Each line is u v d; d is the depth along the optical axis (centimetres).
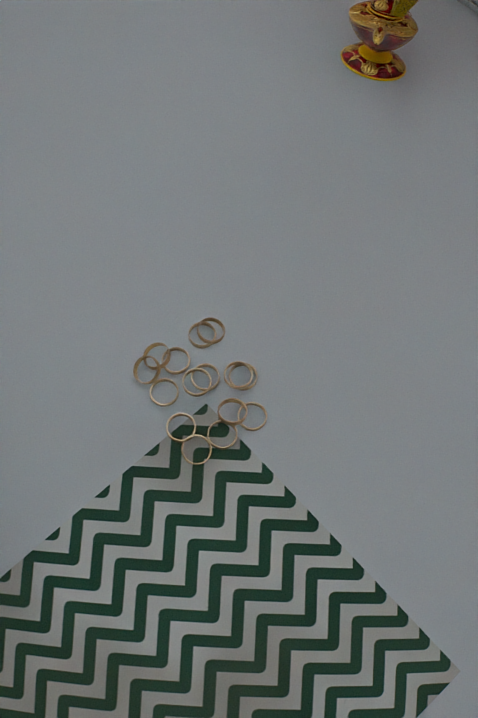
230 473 41.6
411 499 41.5
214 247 47.6
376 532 40.8
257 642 38.1
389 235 48.4
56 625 38.2
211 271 46.9
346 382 44.1
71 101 53.3
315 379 44.2
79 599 38.8
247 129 52.0
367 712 36.7
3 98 53.8
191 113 52.6
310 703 36.9
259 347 44.9
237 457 41.9
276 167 50.5
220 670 37.5
